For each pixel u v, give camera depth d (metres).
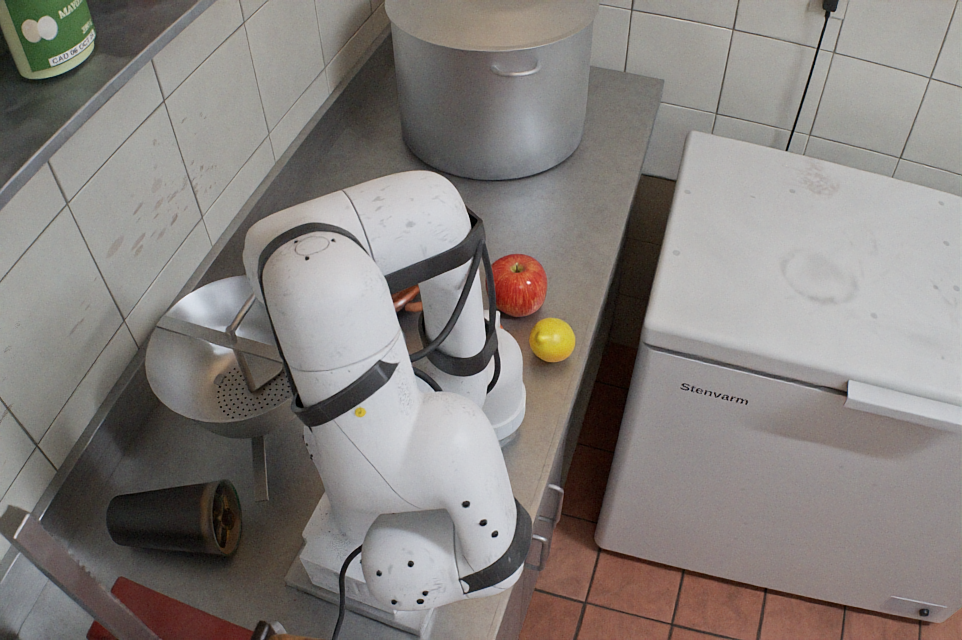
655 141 1.707
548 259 1.235
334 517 0.848
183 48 0.961
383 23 1.547
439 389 0.639
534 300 1.120
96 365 0.944
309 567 0.836
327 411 0.508
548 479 0.991
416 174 0.598
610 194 1.334
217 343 0.898
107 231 0.910
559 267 1.224
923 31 1.304
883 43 1.354
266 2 1.123
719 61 1.512
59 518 0.893
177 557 0.915
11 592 0.820
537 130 1.291
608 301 2.059
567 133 1.344
